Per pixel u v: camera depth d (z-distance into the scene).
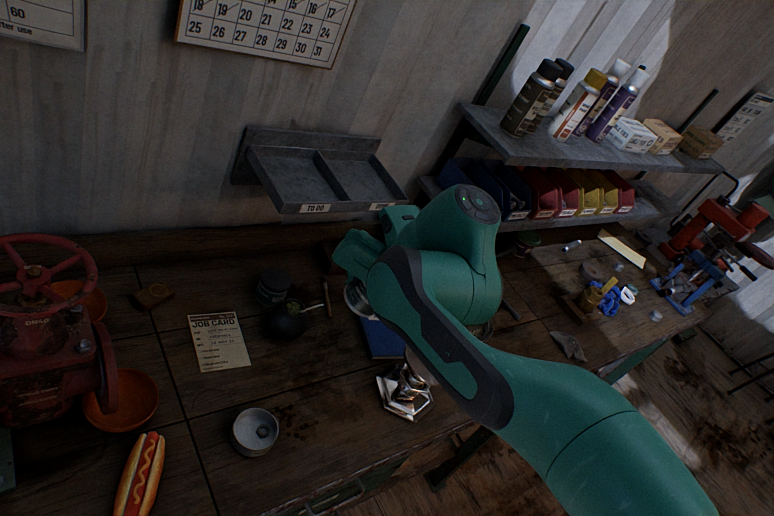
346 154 1.245
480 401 0.484
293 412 1.055
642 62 1.693
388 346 1.276
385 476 1.398
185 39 0.860
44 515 0.766
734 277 4.009
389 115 1.281
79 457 0.833
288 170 1.123
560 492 0.443
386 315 0.592
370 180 1.244
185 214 1.186
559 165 1.373
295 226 1.339
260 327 1.172
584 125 1.510
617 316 1.910
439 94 1.306
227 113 1.026
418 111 1.332
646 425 0.442
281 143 1.123
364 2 1.023
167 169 1.078
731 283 2.953
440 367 0.525
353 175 1.226
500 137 1.264
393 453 1.088
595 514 0.411
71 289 1.000
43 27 0.749
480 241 0.625
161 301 1.100
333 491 1.209
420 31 1.110
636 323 1.934
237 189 1.173
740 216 2.541
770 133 2.878
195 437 0.936
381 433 1.110
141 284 1.121
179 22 0.835
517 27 1.271
